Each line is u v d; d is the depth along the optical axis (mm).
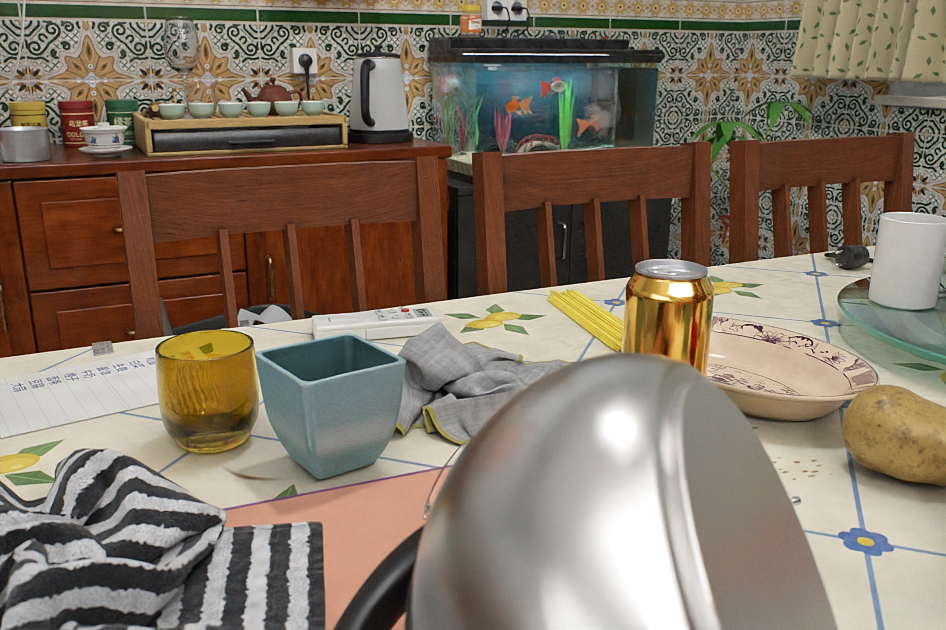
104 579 442
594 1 2669
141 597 451
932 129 2350
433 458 679
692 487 267
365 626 422
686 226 1362
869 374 753
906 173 1524
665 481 262
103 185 1798
